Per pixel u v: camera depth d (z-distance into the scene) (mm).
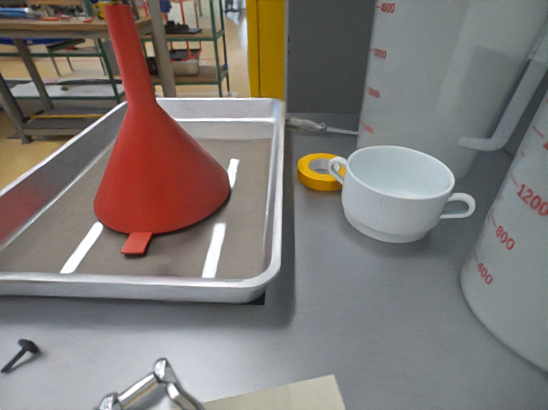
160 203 299
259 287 210
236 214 330
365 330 222
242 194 361
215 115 549
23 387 193
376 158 346
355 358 205
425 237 301
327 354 208
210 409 181
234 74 4207
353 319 229
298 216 330
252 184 378
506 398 185
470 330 221
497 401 184
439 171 309
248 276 261
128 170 296
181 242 296
